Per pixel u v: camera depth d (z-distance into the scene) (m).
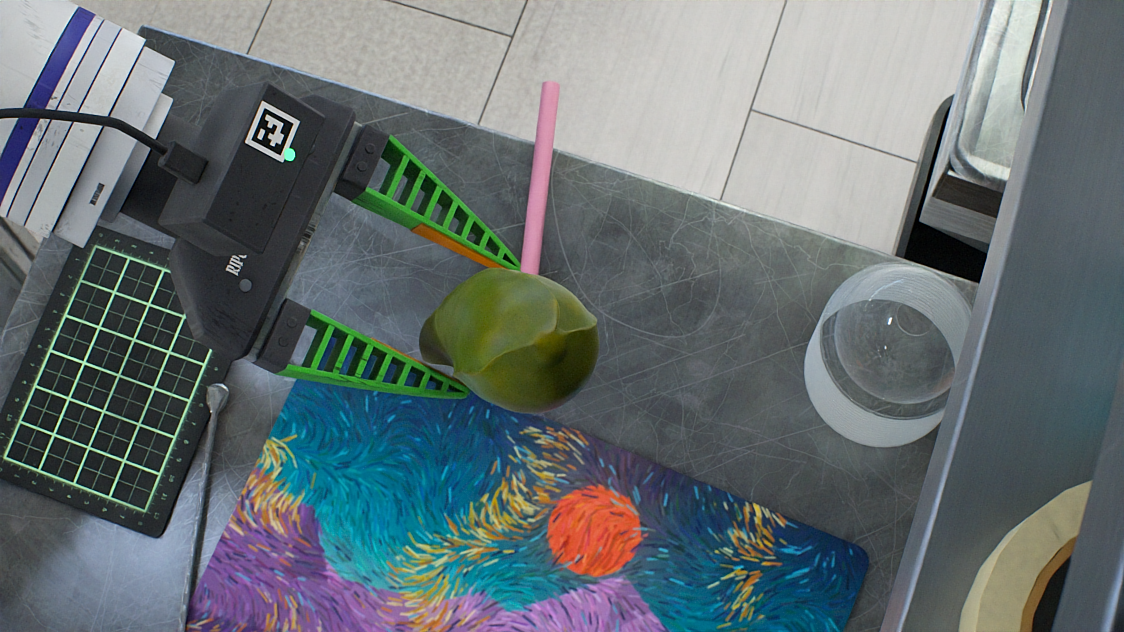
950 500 0.484
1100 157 0.515
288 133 0.714
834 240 1.134
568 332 0.716
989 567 0.461
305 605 1.059
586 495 1.080
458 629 1.055
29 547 1.072
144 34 1.180
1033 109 0.536
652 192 1.144
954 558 0.479
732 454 1.091
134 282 1.122
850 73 2.125
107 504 1.077
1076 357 0.496
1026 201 0.511
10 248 1.747
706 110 2.109
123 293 1.119
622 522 1.075
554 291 0.727
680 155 2.091
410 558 1.068
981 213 1.208
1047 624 0.473
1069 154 0.516
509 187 1.145
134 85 0.734
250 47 2.137
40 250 1.132
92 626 1.057
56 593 1.063
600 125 2.103
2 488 1.083
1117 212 0.510
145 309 1.116
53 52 0.718
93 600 1.062
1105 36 0.528
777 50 2.134
